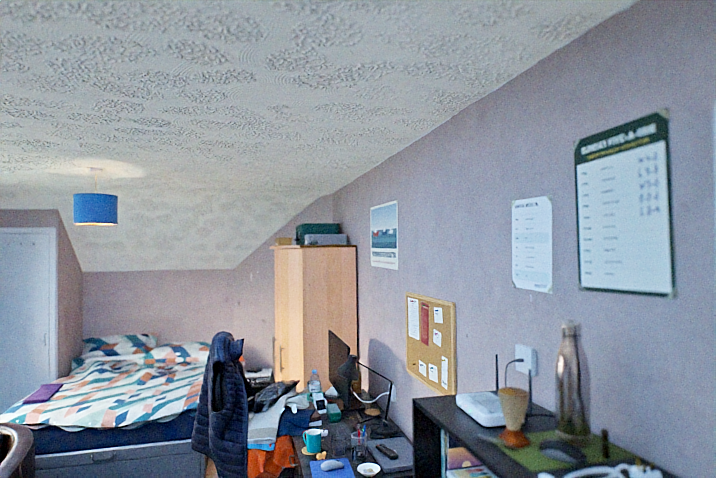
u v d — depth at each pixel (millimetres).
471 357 1889
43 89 1649
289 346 3744
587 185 1249
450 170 2067
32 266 4308
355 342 3673
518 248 1561
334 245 3636
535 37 1290
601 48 1200
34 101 1777
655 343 1049
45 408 3344
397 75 1560
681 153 984
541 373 1449
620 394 1147
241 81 1597
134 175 3513
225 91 1695
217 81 1592
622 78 1135
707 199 930
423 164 2371
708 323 930
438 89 1703
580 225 1276
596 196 1218
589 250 1243
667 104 1016
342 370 2579
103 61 1417
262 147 2615
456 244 2014
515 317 1584
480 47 1351
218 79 1571
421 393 2417
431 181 2273
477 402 1354
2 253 4251
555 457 1048
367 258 3430
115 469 3305
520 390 1143
